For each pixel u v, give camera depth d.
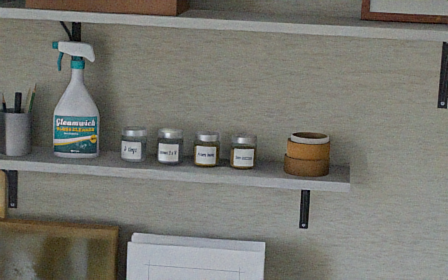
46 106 2.703
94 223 2.744
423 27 2.406
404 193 2.644
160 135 2.573
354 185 2.654
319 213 2.676
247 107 2.648
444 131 2.606
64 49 2.571
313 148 2.509
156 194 2.713
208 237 2.718
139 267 2.541
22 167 2.559
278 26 2.384
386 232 2.666
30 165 2.556
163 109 2.672
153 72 2.658
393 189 2.645
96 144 2.611
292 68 2.619
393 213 2.655
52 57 2.679
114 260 2.632
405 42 2.579
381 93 2.606
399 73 2.593
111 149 2.705
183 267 2.529
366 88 2.608
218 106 2.655
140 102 2.675
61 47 2.570
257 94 2.640
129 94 2.674
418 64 2.584
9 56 2.691
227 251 2.509
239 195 2.690
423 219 2.650
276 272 2.715
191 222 2.716
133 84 2.669
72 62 2.577
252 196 2.687
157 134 2.685
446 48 2.565
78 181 2.729
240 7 2.606
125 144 2.579
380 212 2.658
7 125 2.593
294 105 2.634
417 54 2.580
